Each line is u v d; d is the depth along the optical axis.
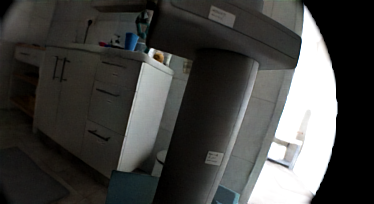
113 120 0.858
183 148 0.389
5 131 1.224
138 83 0.794
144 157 1.146
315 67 2.395
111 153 0.868
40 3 1.681
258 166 0.926
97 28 1.507
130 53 0.786
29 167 0.911
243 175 0.976
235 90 0.345
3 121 1.379
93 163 0.933
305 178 1.813
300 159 2.137
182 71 1.058
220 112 0.352
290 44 0.291
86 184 0.956
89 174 1.044
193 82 0.390
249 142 0.961
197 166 0.373
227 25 0.266
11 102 1.684
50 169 0.981
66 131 1.041
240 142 0.985
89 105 0.937
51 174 0.939
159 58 0.986
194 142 0.373
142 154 1.098
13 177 0.778
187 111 0.393
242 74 0.341
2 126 1.282
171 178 0.408
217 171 0.381
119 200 0.519
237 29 0.270
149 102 0.962
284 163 2.278
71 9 1.698
